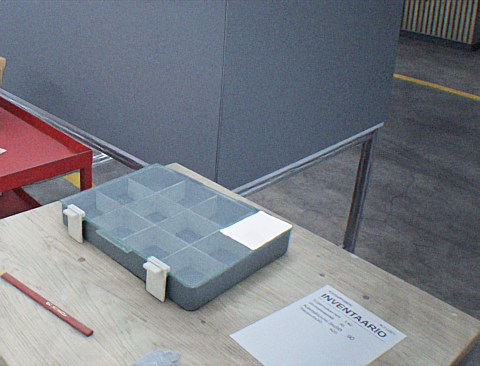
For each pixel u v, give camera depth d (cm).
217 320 76.3
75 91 202.2
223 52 137.3
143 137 174.0
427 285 222.9
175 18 149.0
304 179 325.1
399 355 65.9
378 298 77.1
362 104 184.4
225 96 141.8
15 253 94.9
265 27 142.6
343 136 183.1
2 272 88.8
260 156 158.5
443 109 423.5
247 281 84.0
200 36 142.6
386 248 252.3
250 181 159.6
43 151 175.9
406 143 364.8
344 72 171.3
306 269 85.5
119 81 177.9
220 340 72.5
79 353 72.0
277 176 171.5
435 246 249.2
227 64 138.6
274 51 147.6
